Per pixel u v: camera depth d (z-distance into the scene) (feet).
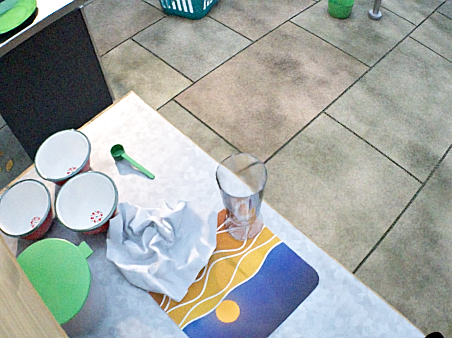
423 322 4.586
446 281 4.846
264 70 7.009
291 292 2.103
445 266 4.960
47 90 5.209
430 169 5.791
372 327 1.977
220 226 2.329
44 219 2.173
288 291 2.107
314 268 2.177
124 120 2.800
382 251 5.149
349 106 6.502
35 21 3.491
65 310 1.752
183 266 2.099
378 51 7.230
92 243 2.308
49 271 1.859
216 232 2.310
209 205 2.415
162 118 2.791
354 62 7.067
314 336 1.976
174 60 7.262
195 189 2.477
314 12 7.921
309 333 1.987
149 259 2.228
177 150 2.639
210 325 2.026
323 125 6.305
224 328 2.015
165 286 2.095
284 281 2.138
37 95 5.125
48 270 1.862
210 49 7.378
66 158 2.627
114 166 2.595
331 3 7.546
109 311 2.086
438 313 4.627
